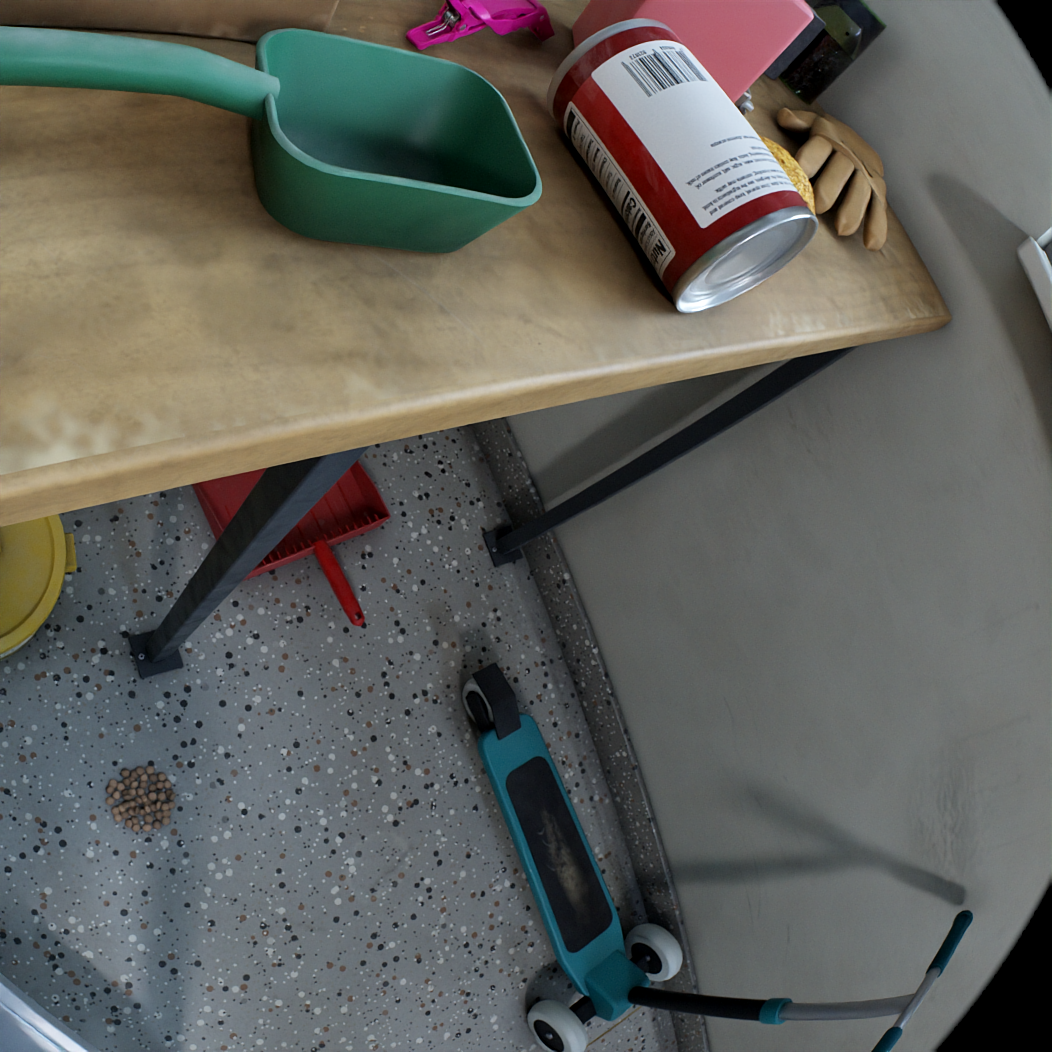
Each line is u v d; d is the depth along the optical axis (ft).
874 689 2.041
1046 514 1.290
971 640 1.622
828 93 1.722
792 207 0.708
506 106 0.742
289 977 2.730
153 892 2.724
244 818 2.956
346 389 0.694
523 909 3.134
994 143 1.152
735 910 2.724
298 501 1.272
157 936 2.653
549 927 2.913
